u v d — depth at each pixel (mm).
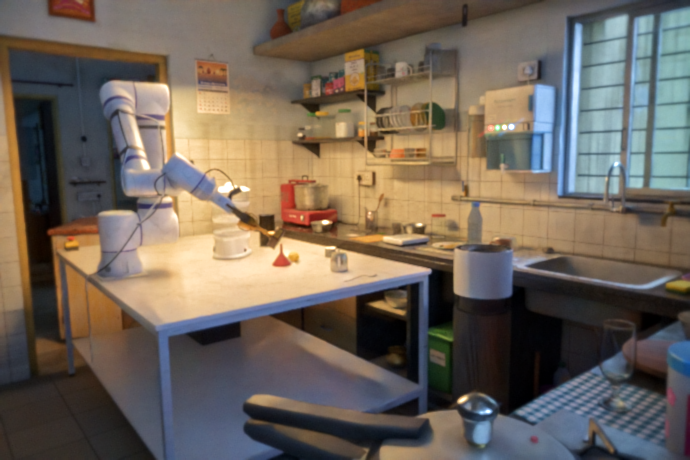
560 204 2696
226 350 3038
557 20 2651
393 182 3678
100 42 3296
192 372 2726
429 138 3057
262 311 1922
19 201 3148
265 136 4118
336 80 3848
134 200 9005
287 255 2872
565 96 2684
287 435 530
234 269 2517
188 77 3679
